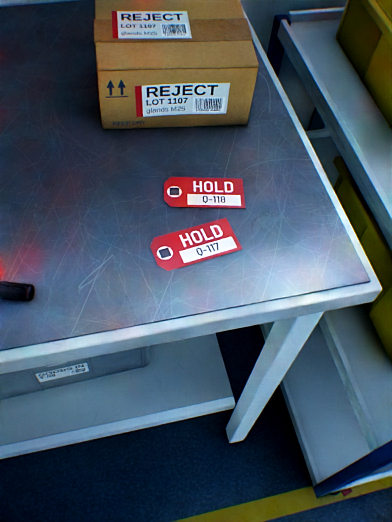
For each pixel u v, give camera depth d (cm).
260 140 69.6
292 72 113.8
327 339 93.8
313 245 60.6
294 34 88.0
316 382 126.3
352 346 92.7
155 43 63.8
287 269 58.6
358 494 125.3
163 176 65.0
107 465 125.4
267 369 84.8
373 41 79.5
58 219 60.3
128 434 129.8
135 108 66.2
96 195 62.6
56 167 64.7
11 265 56.5
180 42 64.2
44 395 111.6
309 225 62.2
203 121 69.4
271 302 56.5
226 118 69.4
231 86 65.0
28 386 107.6
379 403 87.2
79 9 83.5
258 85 75.8
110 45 62.9
